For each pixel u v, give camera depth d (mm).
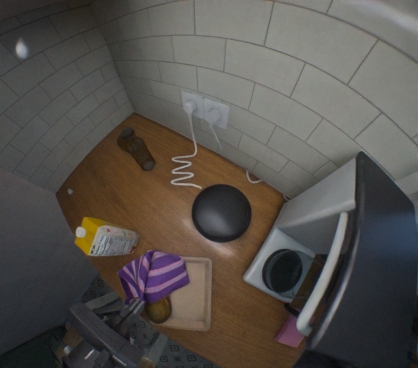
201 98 324
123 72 396
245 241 385
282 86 195
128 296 299
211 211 406
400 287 59
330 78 130
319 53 112
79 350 74
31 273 354
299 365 186
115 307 175
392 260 75
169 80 334
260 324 273
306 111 203
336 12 59
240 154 439
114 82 433
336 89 136
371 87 95
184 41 206
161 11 152
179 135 548
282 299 280
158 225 399
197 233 394
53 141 335
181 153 509
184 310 295
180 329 268
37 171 313
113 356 75
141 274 253
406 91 63
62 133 357
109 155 509
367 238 90
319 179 300
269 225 404
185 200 435
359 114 134
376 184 116
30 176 290
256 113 281
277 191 452
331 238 212
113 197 432
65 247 575
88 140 488
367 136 145
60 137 356
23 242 306
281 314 283
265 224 406
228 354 230
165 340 315
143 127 573
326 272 115
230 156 481
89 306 261
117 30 222
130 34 227
